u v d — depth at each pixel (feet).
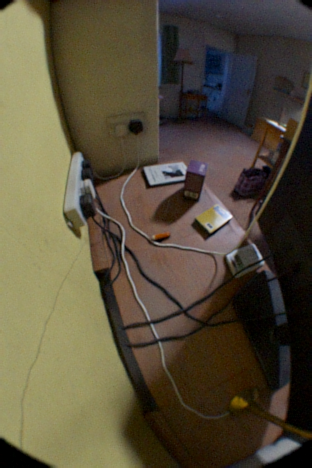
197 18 3.007
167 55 5.476
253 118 8.375
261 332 0.806
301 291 0.608
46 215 0.665
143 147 1.956
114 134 1.636
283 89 4.312
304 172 0.607
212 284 1.146
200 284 1.152
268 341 0.744
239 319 0.899
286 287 0.758
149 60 1.016
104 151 1.795
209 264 1.256
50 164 0.812
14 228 0.380
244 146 6.971
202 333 0.909
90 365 0.473
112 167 2.031
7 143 0.345
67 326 0.496
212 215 1.511
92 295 0.988
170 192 1.812
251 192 4.253
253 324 0.860
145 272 1.225
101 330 0.844
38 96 0.558
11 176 0.388
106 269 1.272
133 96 1.347
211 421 0.386
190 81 7.691
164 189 1.846
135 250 1.350
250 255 1.248
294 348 0.487
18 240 0.390
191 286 1.145
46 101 0.703
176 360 0.790
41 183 0.659
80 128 1.427
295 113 4.992
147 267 1.252
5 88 0.225
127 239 1.420
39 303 0.391
